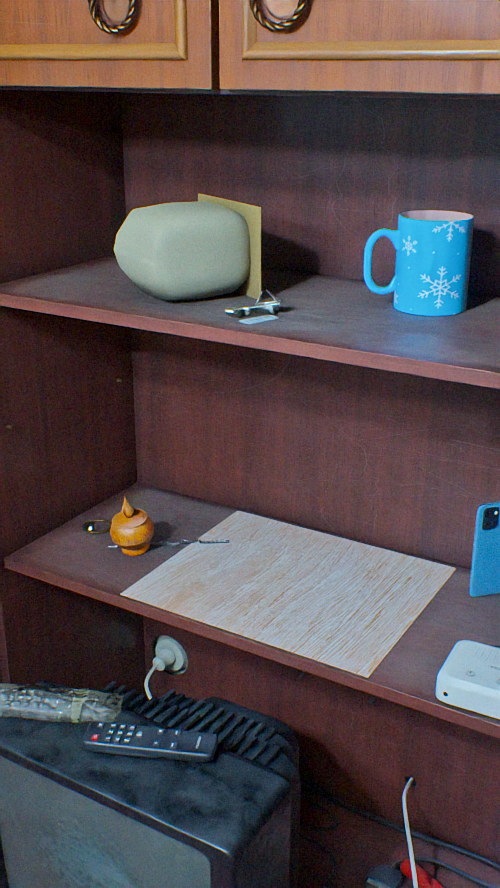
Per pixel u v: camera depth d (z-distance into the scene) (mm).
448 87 908
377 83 942
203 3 1011
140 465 1799
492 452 1422
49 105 1428
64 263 1523
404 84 928
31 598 1613
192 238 1243
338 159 1402
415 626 1348
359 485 1561
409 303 1239
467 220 1200
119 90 1123
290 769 1380
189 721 1438
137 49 1065
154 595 1422
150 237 1242
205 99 1484
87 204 1543
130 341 1712
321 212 1442
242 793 1242
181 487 1763
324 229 1449
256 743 1414
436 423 1454
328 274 1469
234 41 1006
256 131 1456
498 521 1381
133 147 1581
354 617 1367
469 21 879
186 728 1426
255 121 1451
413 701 1200
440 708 1182
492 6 865
